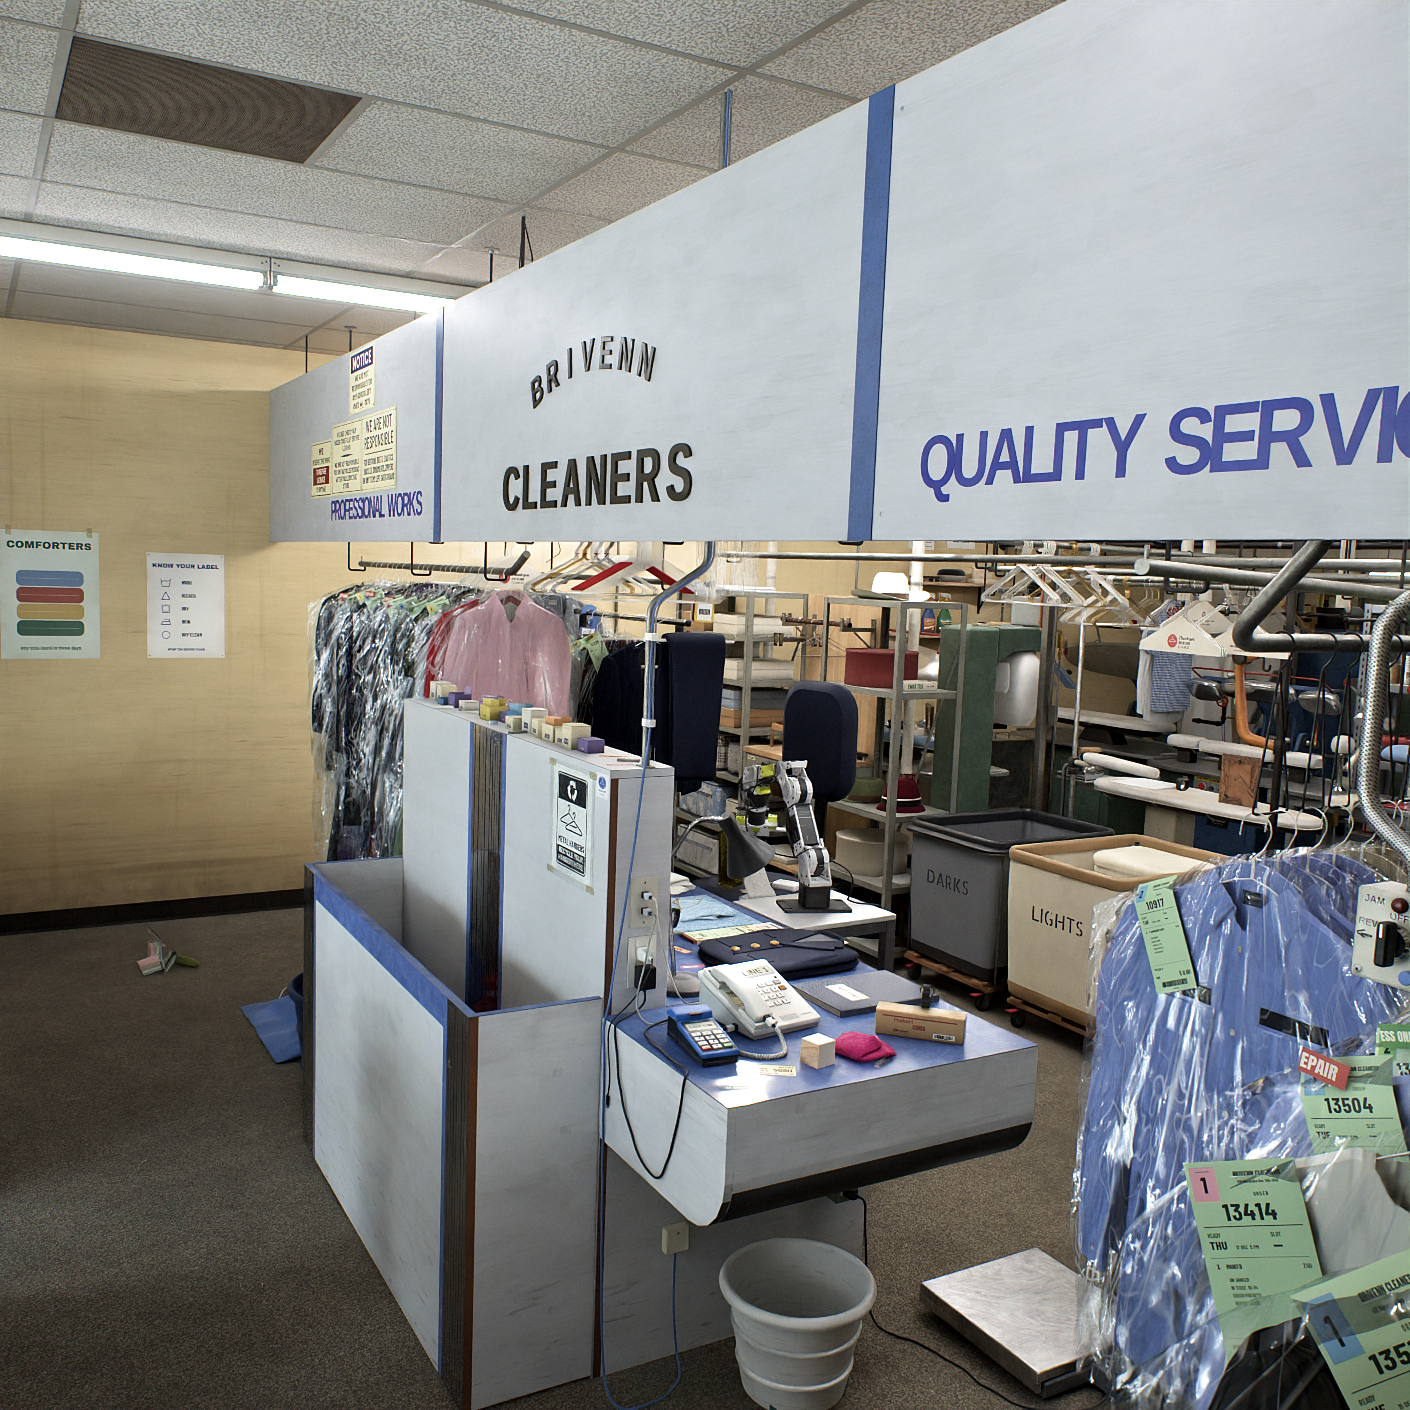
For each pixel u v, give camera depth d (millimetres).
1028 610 6631
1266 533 1549
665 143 3122
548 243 4135
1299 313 1504
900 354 2141
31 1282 3257
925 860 5823
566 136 3098
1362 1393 720
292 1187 3797
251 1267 3363
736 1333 2891
